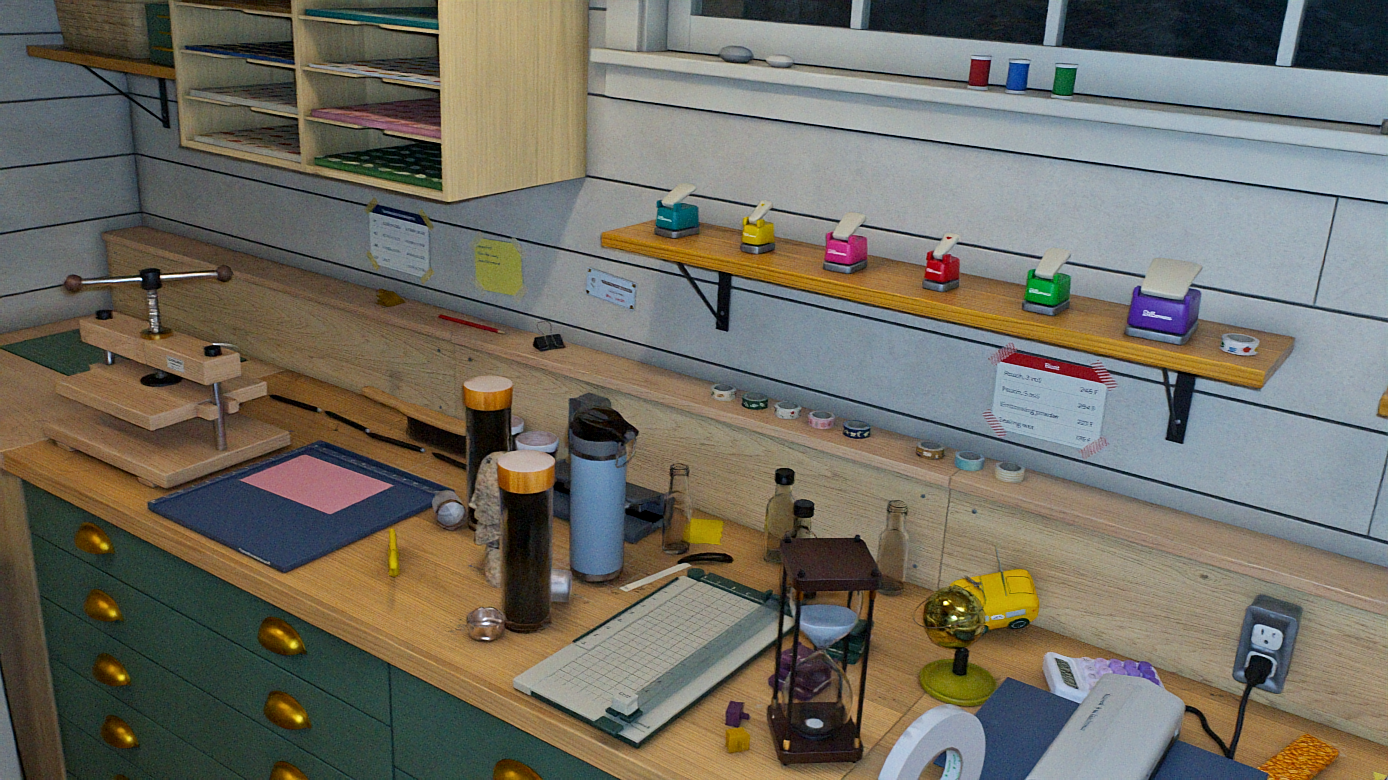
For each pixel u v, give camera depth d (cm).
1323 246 151.9
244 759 200.2
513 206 227.6
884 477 184.8
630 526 196.0
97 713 226.9
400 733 173.2
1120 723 142.8
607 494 176.5
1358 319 151.7
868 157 184.0
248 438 218.0
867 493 187.2
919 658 167.0
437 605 174.2
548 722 150.3
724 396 202.4
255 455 216.6
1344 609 151.7
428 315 239.8
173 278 213.0
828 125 185.2
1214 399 164.1
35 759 247.2
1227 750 149.4
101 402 209.4
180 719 209.2
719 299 205.7
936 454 182.9
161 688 210.3
